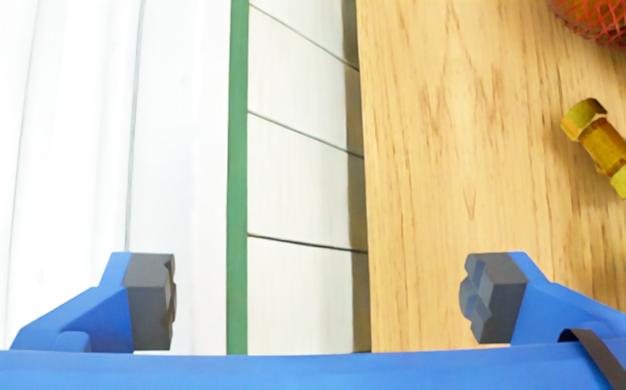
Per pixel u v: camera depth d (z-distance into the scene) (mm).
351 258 529
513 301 126
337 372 83
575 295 119
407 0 453
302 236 472
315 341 464
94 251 340
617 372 81
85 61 359
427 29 437
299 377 82
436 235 404
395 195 429
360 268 540
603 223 336
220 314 314
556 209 356
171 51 348
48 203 324
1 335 326
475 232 387
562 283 345
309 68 520
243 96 420
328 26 561
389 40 457
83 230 340
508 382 82
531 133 374
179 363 84
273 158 456
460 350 90
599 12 298
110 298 112
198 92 328
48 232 321
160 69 352
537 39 382
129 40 366
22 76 364
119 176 344
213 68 340
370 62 464
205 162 323
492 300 126
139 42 373
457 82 414
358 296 529
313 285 474
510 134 383
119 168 345
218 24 350
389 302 416
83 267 336
